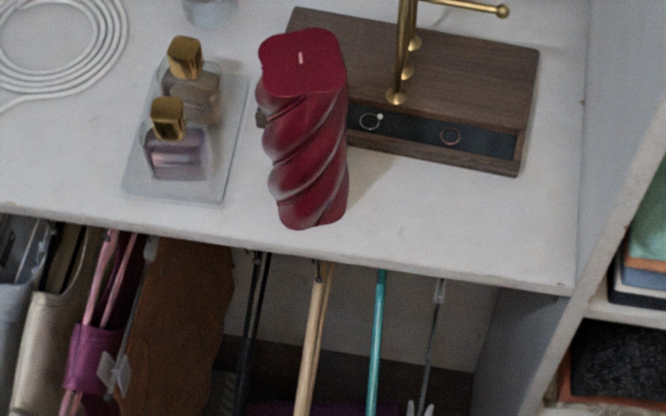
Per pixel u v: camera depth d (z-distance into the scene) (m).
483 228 0.908
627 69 0.775
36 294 1.073
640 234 0.842
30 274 1.242
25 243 1.218
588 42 1.018
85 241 1.181
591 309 0.915
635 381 1.076
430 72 0.978
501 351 1.482
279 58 0.757
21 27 1.037
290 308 1.885
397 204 0.922
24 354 1.064
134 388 1.089
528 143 0.957
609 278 0.924
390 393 1.982
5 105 0.977
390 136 0.951
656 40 0.681
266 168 0.944
